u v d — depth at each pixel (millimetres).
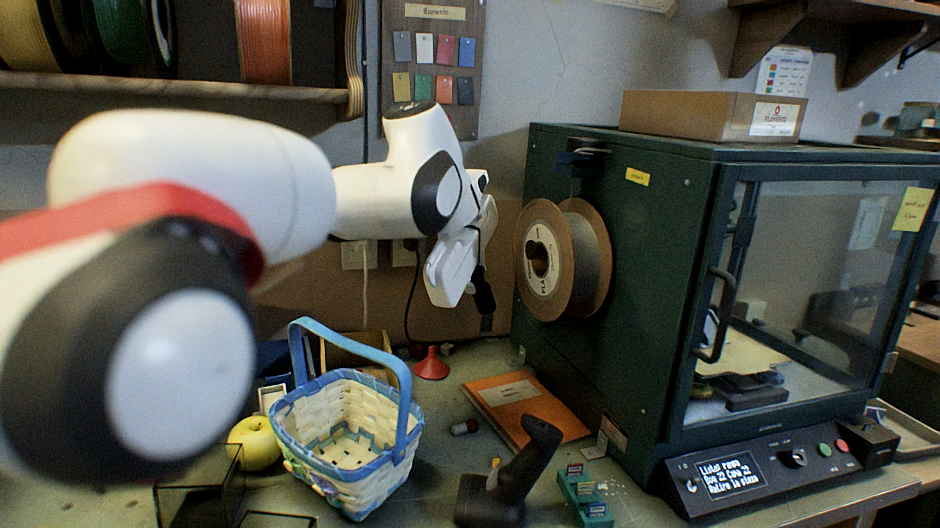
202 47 815
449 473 724
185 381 199
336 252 991
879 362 779
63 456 178
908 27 1157
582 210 785
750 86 1209
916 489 766
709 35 1128
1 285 204
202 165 280
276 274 965
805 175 598
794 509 694
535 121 1049
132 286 196
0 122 758
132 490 663
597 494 675
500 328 1177
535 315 819
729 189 565
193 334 205
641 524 655
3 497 641
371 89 921
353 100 703
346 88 752
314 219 362
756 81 1210
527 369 1015
